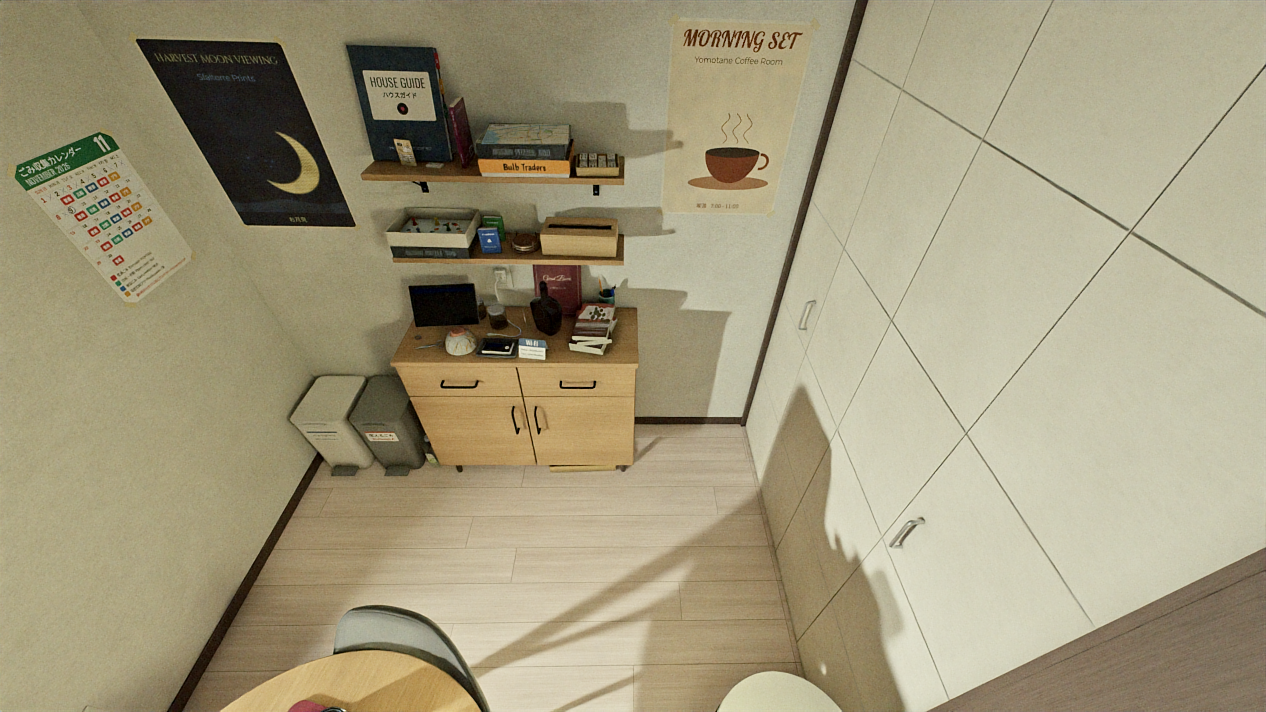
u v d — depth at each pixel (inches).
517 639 70.07
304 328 81.23
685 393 94.60
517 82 56.26
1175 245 22.25
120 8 50.68
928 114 40.44
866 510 50.32
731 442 97.73
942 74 38.69
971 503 35.17
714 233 70.43
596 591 75.37
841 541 56.02
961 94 36.49
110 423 54.01
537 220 68.42
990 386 33.42
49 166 48.10
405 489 87.73
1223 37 20.52
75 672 50.71
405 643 44.34
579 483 89.67
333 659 43.44
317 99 57.07
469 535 81.58
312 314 79.21
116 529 54.72
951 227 37.51
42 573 47.77
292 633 69.83
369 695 41.52
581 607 73.56
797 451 70.33
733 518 85.26
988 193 33.72
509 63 54.91
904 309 43.73
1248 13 19.70
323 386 85.60
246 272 73.32
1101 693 24.40
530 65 55.09
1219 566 20.54
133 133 56.34
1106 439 25.38
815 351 63.96
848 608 54.18
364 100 55.08
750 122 59.82
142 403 57.59
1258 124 19.36
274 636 69.48
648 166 63.41
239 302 72.02
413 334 72.35
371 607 41.84
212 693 64.26
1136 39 24.01
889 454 46.04
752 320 82.04
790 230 70.35
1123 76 24.63
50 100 48.18
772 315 80.19
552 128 57.92
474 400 73.85
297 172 62.96
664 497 87.98
